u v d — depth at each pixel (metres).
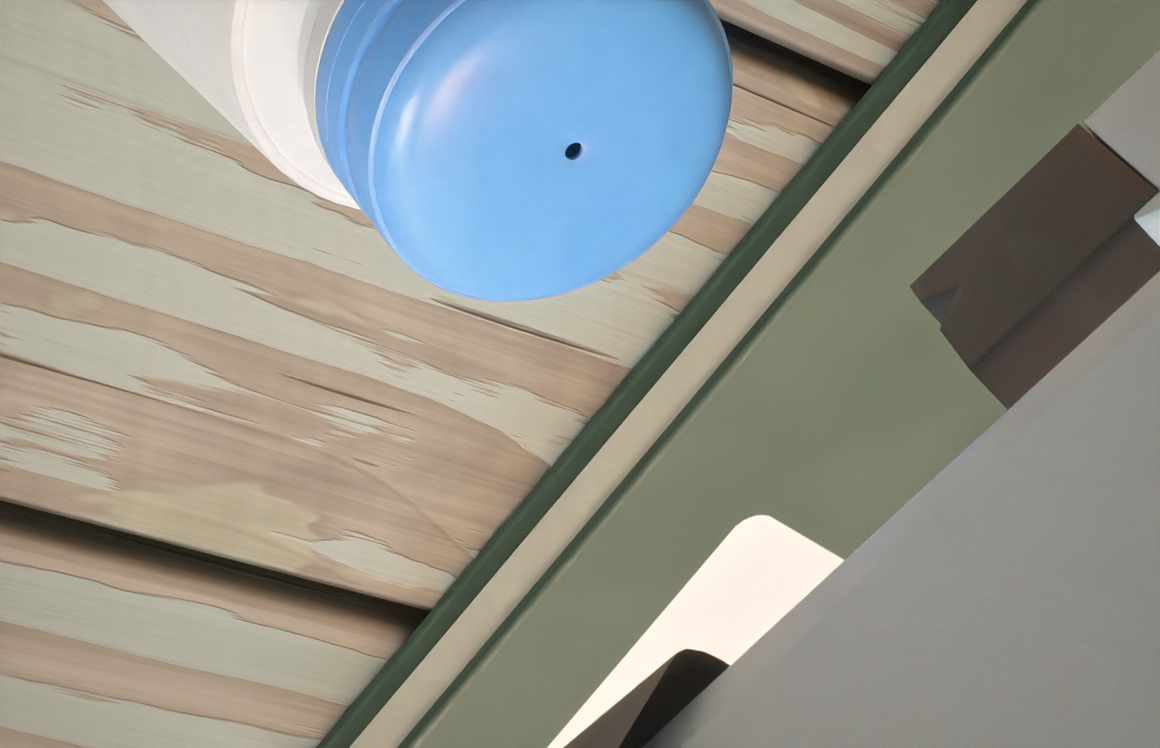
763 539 0.488
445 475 0.478
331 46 0.315
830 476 0.488
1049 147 0.472
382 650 0.491
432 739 0.479
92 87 0.417
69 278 0.431
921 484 0.497
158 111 0.424
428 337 0.463
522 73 0.308
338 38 0.315
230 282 0.443
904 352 0.481
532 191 0.315
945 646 0.077
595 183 0.318
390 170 0.309
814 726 0.079
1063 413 0.082
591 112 0.313
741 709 0.084
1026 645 0.074
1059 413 0.083
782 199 0.478
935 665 0.077
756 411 0.474
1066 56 0.465
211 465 0.458
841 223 0.465
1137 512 0.075
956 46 0.472
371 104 0.308
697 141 0.322
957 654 0.076
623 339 0.480
